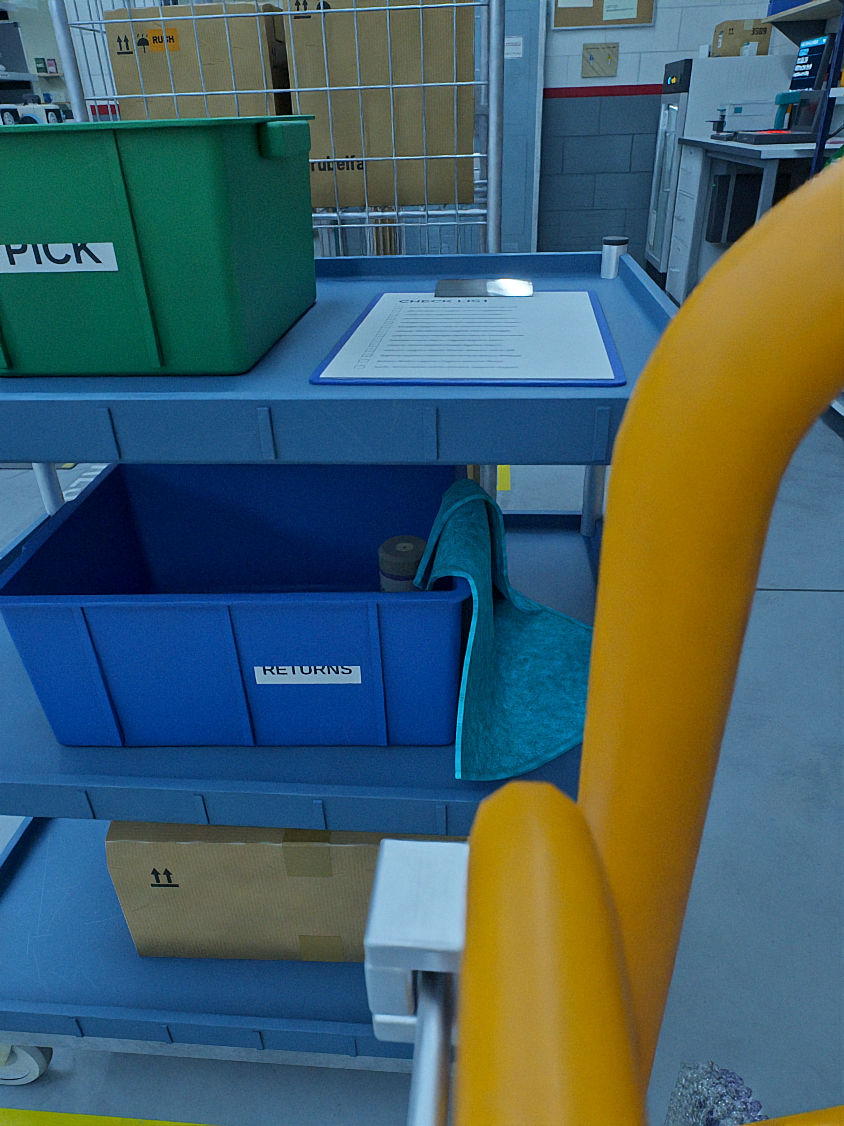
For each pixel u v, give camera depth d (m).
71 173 0.518
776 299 0.155
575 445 0.459
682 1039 1.022
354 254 5.610
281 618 0.628
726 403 0.165
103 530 0.823
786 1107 0.949
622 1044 0.105
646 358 0.595
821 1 3.330
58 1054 1.030
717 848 1.281
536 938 0.115
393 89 1.255
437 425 0.460
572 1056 0.100
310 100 1.269
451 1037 0.260
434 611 0.620
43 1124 0.957
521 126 4.731
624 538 0.192
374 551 0.911
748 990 1.075
